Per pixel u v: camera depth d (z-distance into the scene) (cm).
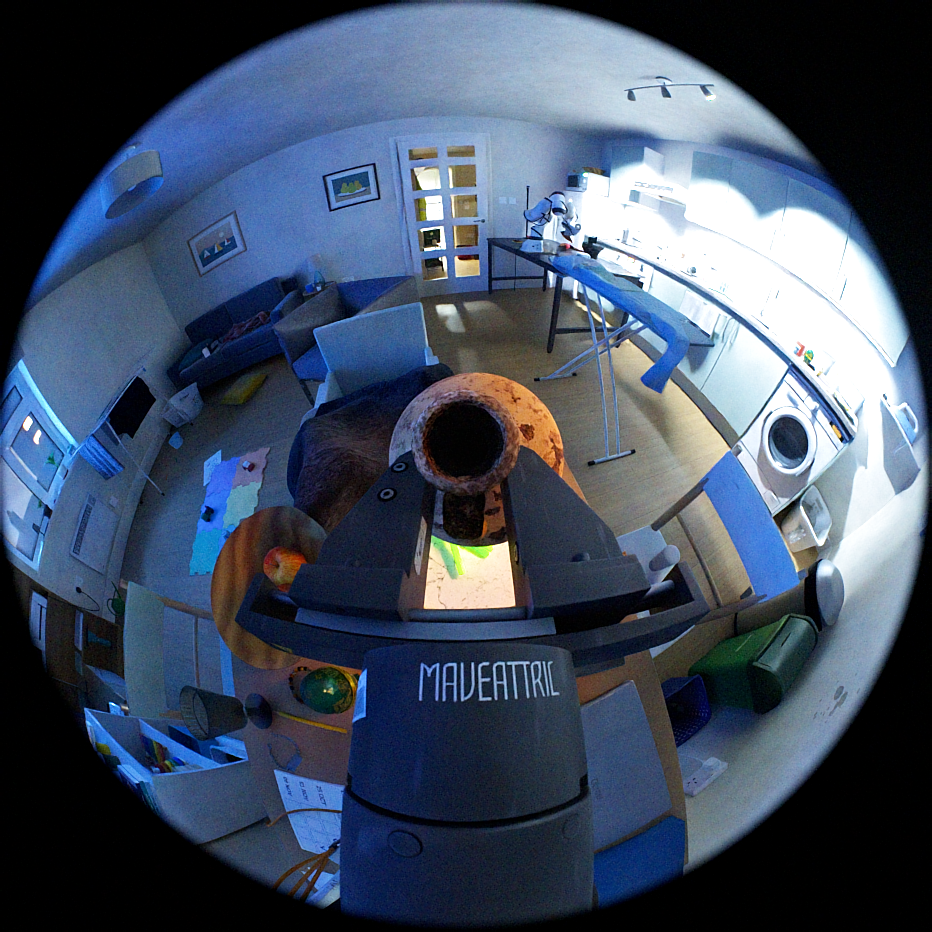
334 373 80.7
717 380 138.8
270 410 189.8
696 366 155.3
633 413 165.5
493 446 12.1
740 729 26.6
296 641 5.7
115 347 99.8
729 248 103.3
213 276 181.8
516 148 160.6
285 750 21.5
